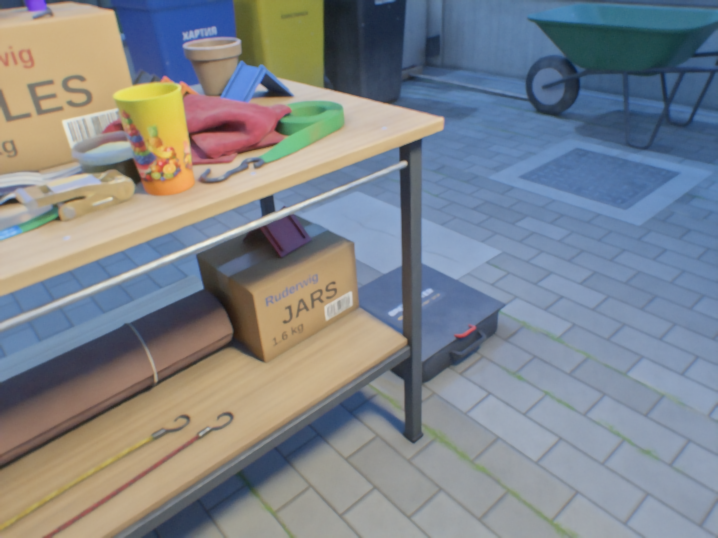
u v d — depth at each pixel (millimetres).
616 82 3595
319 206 2441
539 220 2205
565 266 1908
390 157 2900
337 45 3532
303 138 848
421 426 1299
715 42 3103
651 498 1143
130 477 903
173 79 2701
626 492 1158
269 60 3089
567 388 1420
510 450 1266
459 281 1715
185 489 895
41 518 848
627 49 2655
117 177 698
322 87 3398
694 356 1492
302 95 1117
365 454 1282
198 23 2674
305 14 3110
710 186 2374
